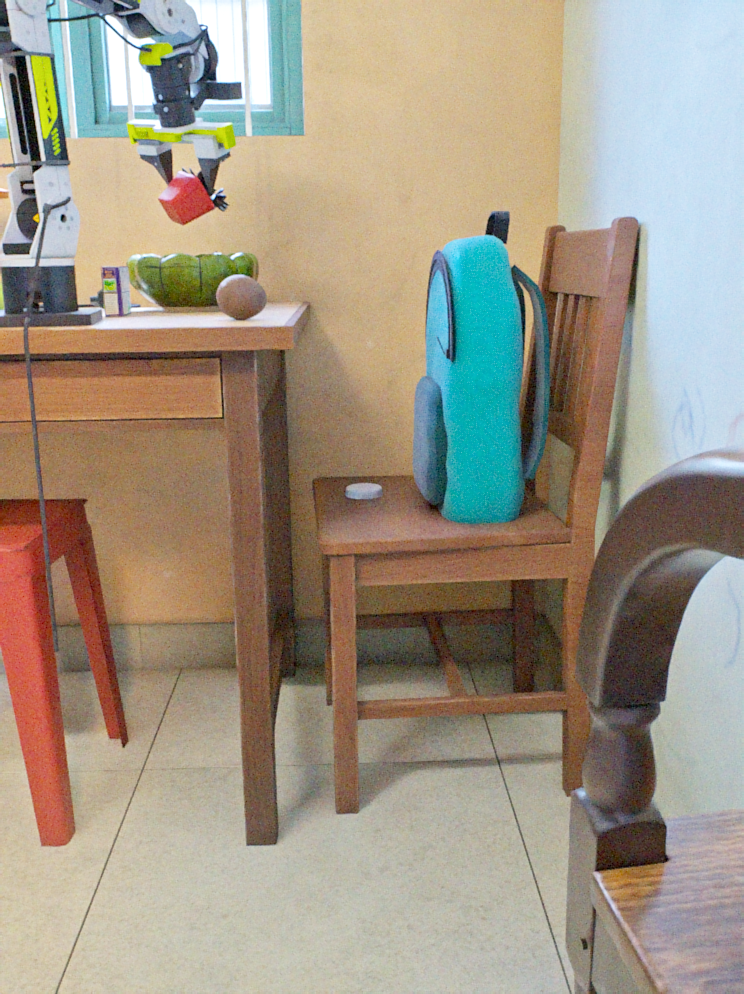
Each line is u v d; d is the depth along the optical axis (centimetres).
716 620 108.5
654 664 62.5
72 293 126.9
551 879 132.4
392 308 186.6
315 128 178.3
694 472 48.5
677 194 118.2
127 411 125.1
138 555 196.9
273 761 138.0
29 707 137.6
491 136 179.6
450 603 201.5
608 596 59.8
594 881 65.6
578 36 165.0
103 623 163.1
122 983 114.4
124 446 191.5
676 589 58.4
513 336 140.4
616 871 66.0
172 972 116.1
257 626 132.5
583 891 69.1
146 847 140.8
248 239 182.7
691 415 115.0
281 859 137.6
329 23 174.1
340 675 142.7
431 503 151.1
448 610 201.8
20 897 130.1
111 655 166.1
